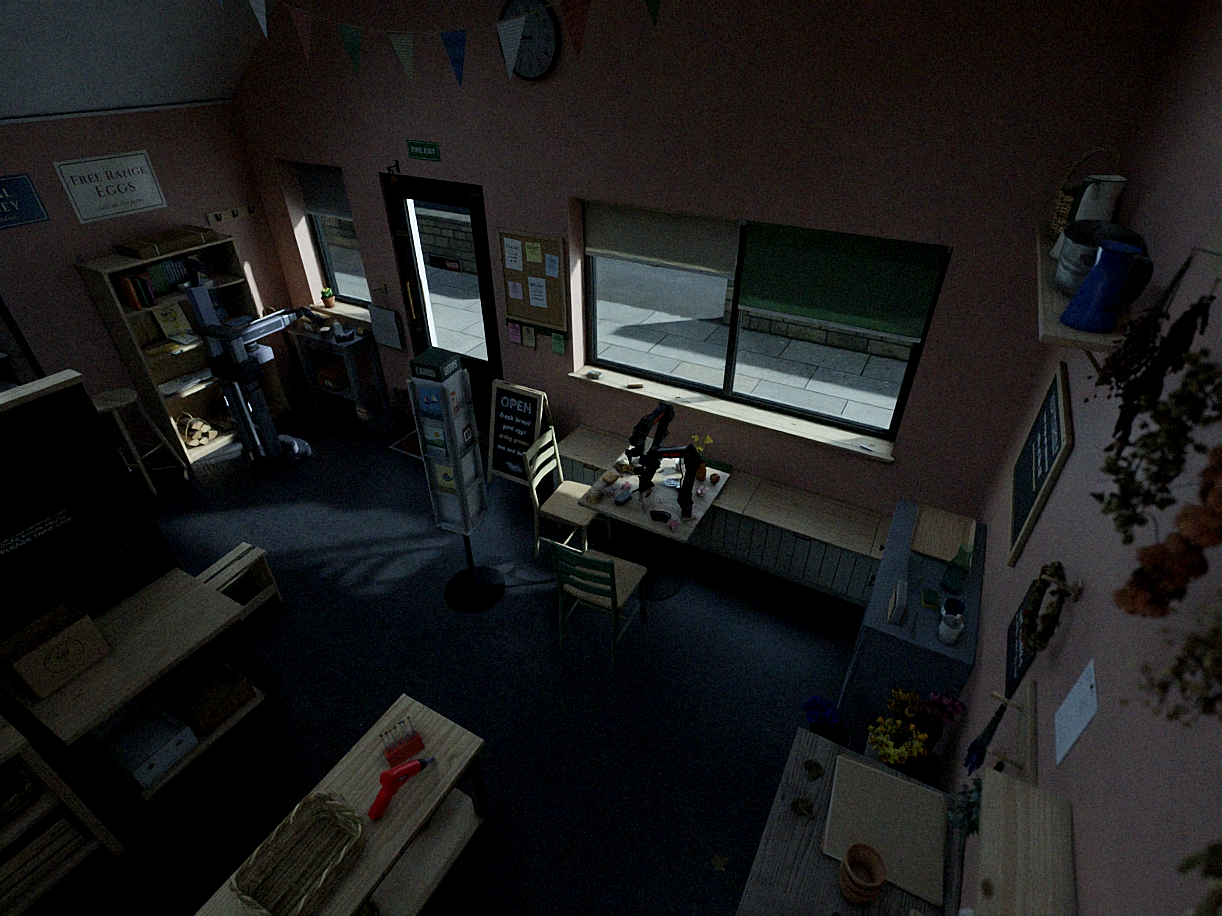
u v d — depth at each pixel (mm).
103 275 4364
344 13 4169
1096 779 1205
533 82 3766
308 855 2043
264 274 5731
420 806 2172
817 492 4217
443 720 2442
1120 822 1071
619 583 3528
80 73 3983
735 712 3369
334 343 5443
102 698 2518
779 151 3296
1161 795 976
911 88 2893
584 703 3412
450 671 3579
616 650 3505
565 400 4928
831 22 2917
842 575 3915
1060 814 1258
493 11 3671
